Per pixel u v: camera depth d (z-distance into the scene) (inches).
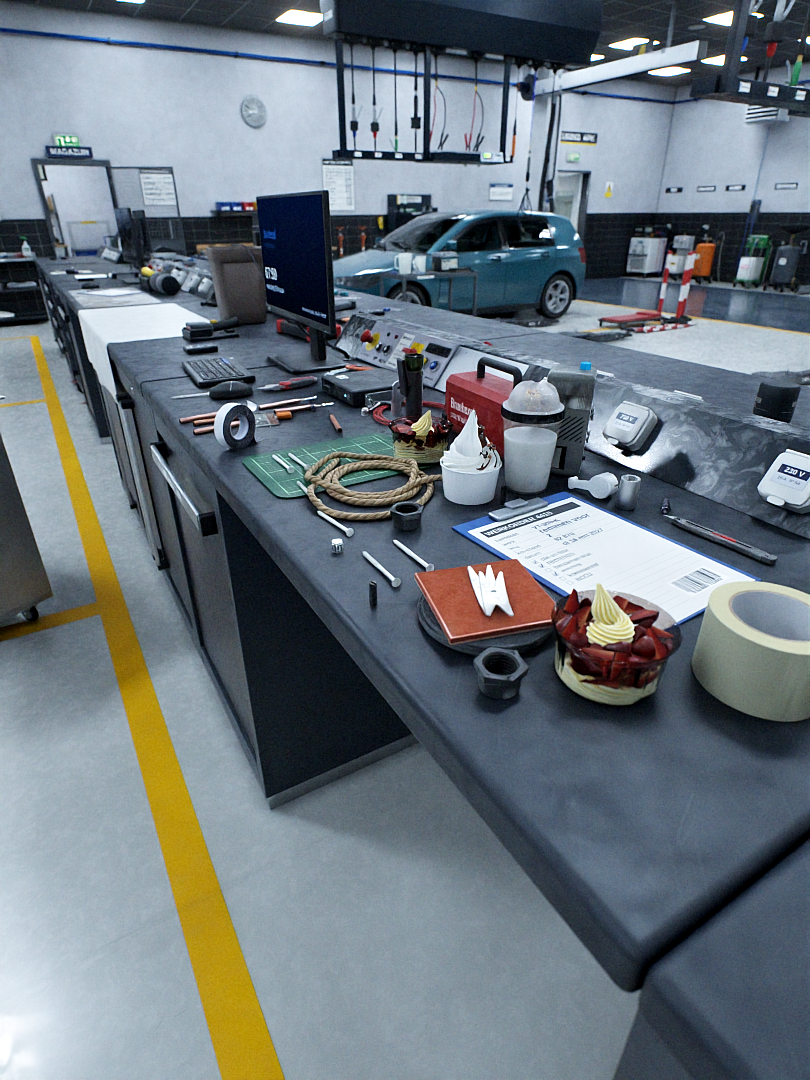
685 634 25.71
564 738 20.68
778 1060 12.73
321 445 46.65
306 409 55.52
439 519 35.54
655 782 19.05
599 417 45.78
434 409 55.43
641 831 17.54
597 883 16.19
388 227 451.20
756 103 117.21
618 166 533.26
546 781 19.12
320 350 71.44
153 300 128.53
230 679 67.40
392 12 209.02
